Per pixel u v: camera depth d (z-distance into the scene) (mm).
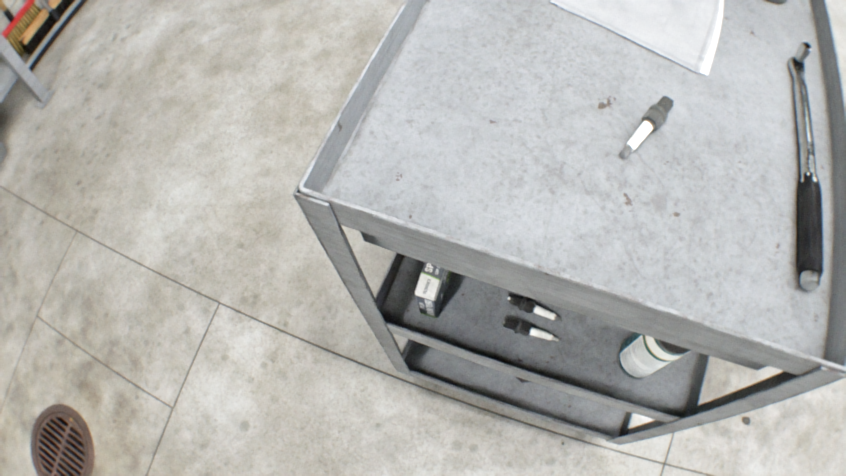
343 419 1199
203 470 1155
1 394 1235
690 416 614
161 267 1379
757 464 1073
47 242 1439
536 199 458
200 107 1596
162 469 1155
